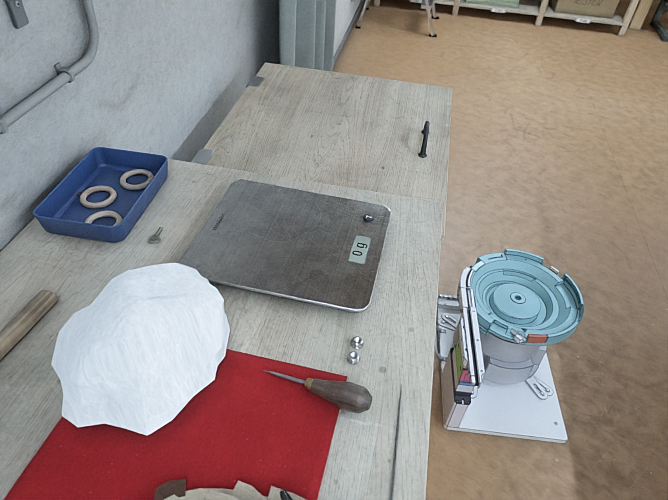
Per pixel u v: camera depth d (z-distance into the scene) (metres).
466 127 2.951
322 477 0.547
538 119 3.070
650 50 3.996
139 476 0.537
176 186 0.908
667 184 2.634
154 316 0.544
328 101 1.394
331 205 0.857
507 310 1.557
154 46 1.115
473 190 2.501
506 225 2.317
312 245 0.783
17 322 0.647
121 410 0.533
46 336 0.661
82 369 0.513
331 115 1.338
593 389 1.709
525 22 4.308
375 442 0.581
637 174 2.687
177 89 1.258
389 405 0.616
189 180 0.923
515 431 1.563
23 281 0.727
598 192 2.547
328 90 1.442
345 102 1.395
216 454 0.559
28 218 0.821
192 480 0.537
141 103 1.102
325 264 0.754
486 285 1.646
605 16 4.190
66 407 0.538
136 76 1.064
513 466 1.501
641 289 2.066
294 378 0.624
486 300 1.610
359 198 0.912
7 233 0.781
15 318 0.652
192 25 1.279
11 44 0.727
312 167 1.159
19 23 0.724
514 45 3.916
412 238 0.841
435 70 3.502
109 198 0.852
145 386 0.519
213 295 0.603
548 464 1.512
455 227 2.287
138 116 1.099
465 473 1.478
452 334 1.823
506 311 1.555
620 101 3.309
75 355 0.526
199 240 0.777
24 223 0.814
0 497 0.517
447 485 1.450
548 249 2.213
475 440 1.554
